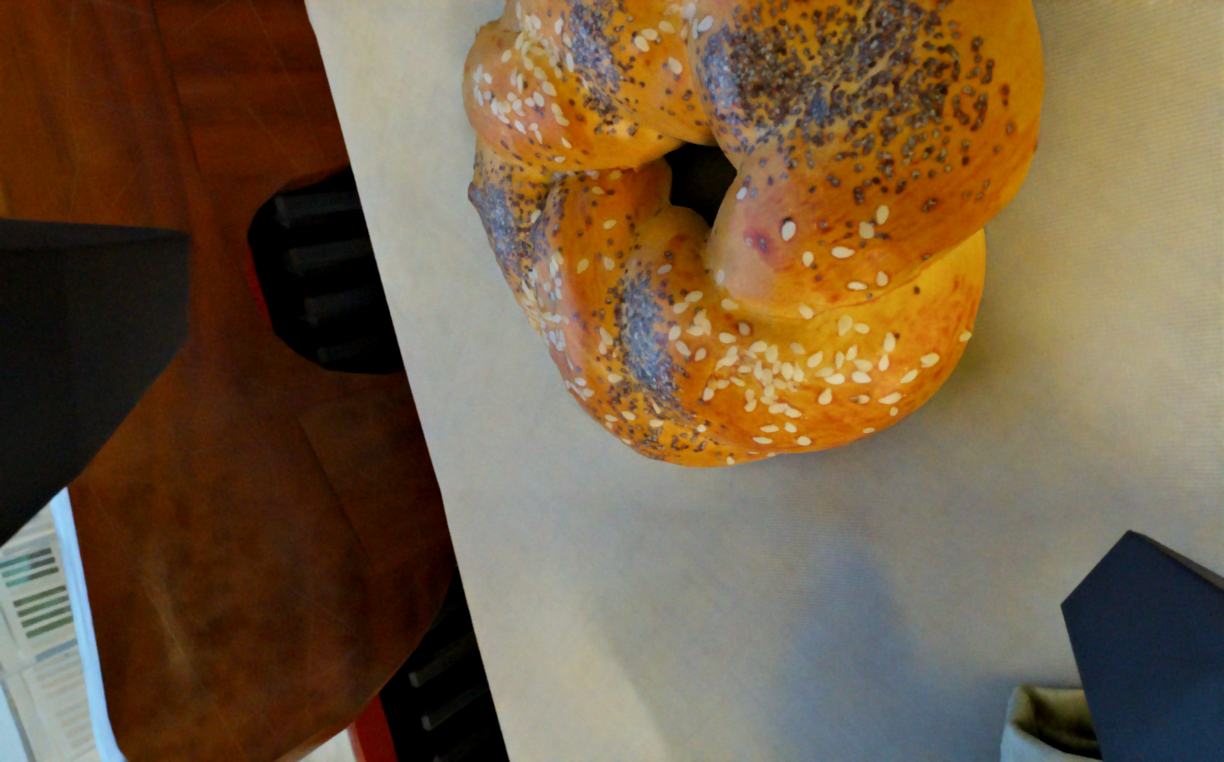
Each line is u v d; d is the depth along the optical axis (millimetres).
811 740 154
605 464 171
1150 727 63
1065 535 115
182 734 226
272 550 261
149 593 240
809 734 154
